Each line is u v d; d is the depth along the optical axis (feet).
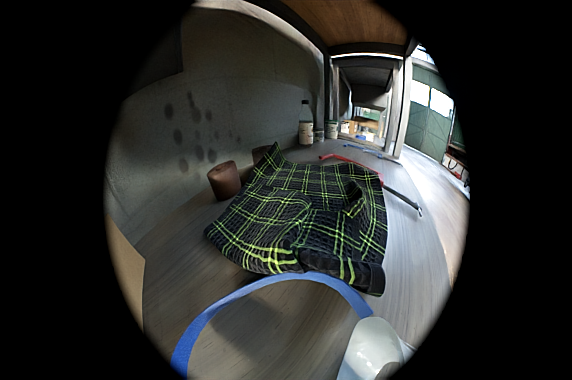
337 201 0.567
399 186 0.630
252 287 0.261
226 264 0.347
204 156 0.913
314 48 1.359
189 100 0.568
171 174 0.661
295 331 0.185
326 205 0.552
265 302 0.253
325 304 0.233
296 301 0.253
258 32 0.632
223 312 0.212
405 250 0.262
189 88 0.512
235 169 0.693
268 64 0.989
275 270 0.242
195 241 0.417
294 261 0.221
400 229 0.347
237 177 0.723
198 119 0.722
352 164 0.787
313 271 0.233
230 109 0.944
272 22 0.622
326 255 0.223
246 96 1.014
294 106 1.668
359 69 1.734
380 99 2.400
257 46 0.750
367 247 0.333
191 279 0.269
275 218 0.453
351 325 0.164
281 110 1.498
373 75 1.705
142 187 0.401
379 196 0.542
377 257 0.289
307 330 0.184
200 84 0.576
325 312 0.215
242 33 0.535
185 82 0.451
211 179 0.580
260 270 0.269
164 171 0.589
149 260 0.246
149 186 0.471
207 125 0.822
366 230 0.391
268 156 0.834
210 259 0.355
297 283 0.296
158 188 0.563
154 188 0.523
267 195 0.643
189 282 0.257
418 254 0.213
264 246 0.296
